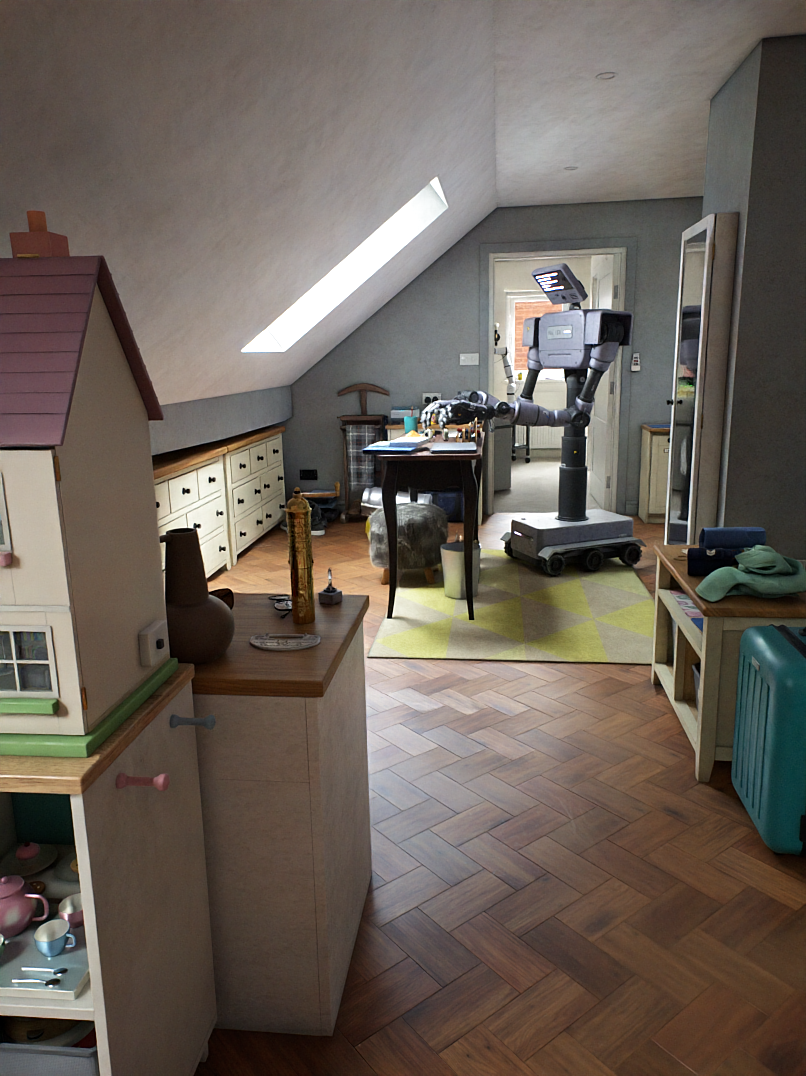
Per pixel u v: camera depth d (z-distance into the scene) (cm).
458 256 616.5
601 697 308.6
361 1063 153.5
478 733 281.7
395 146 307.6
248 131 211.1
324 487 669.9
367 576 483.8
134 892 121.4
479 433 459.0
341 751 166.5
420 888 201.6
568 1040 157.5
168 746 133.0
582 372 471.8
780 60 292.0
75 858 146.9
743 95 312.0
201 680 145.5
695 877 204.0
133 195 197.8
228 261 287.3
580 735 278.7
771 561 234.2
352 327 618.3
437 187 442.4
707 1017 162.5
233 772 149.1
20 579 106.3
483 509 657.8
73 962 122.2
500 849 216.4
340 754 165.5
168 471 406.9
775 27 282.2
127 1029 120.0
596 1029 159.9
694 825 225.8
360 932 187.0
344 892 170.8
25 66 135.5
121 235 211.8
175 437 422.3
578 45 290.7
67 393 102.6
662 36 285.5
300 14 180.5
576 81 328.8
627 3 257.6
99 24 139.0
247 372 484.9
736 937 183.7
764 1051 154.9
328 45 201.7
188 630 147.2
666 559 289.6
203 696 146.4
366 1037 159.1
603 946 181.3
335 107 236.9
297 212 293.7
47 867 145.3
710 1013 163.4
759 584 237.7
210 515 472.6
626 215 596.2
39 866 145.0
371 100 251.6
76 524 107.8
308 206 296.5
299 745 146.2
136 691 125.1
